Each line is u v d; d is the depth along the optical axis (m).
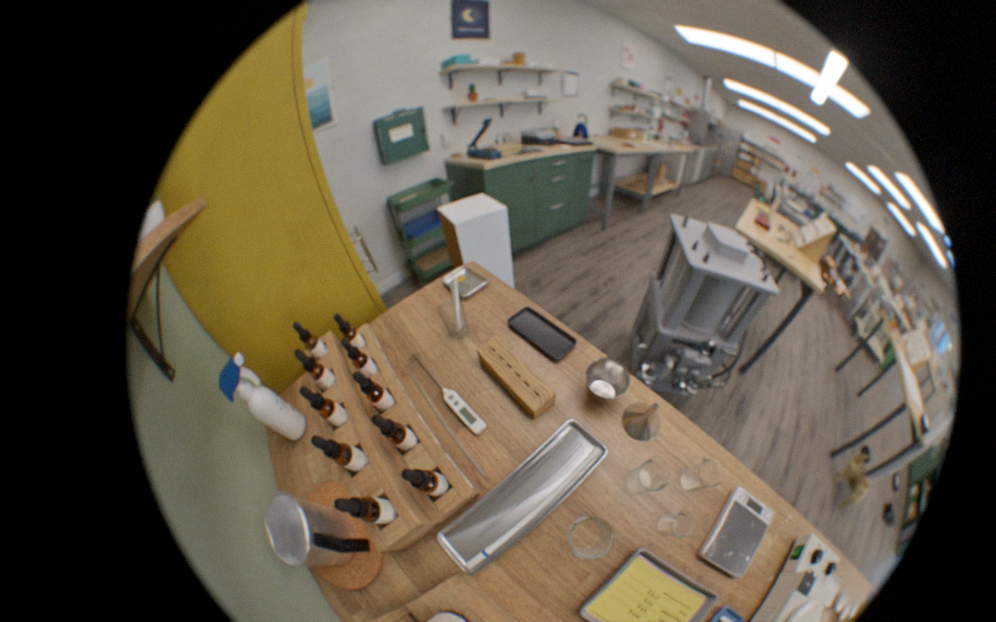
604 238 2.407
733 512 0.256
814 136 2.125
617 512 0.295
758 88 1.723
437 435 0.363
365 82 0.732
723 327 1.046
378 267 1.769
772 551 0.205
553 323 0.487
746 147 4.745
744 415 1.256
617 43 1.466
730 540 0.229
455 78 1.117
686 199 3.475
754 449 1.113
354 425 0.288
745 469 0.310
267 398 0.255
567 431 0.369
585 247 2.287
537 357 0.454
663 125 3.036
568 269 2.067
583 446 0.355
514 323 0.499
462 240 0.821
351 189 1.222
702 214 3.114
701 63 1.889
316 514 0.190
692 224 0.952
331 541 0.165
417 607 0.161
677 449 0.346
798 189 4.112
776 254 0.878
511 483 0.321
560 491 0.309
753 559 0.208
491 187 1.499
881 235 2.521
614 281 1.982
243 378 0.312
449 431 0.367
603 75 1.800
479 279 0.583
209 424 0.142
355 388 0.360
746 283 0.717
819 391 1.289
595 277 2.007
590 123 2.264
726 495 0.289
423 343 0.472
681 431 0.364
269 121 0.124
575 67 1.564
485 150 1.395
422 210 1.762
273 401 0.269
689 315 0.997
